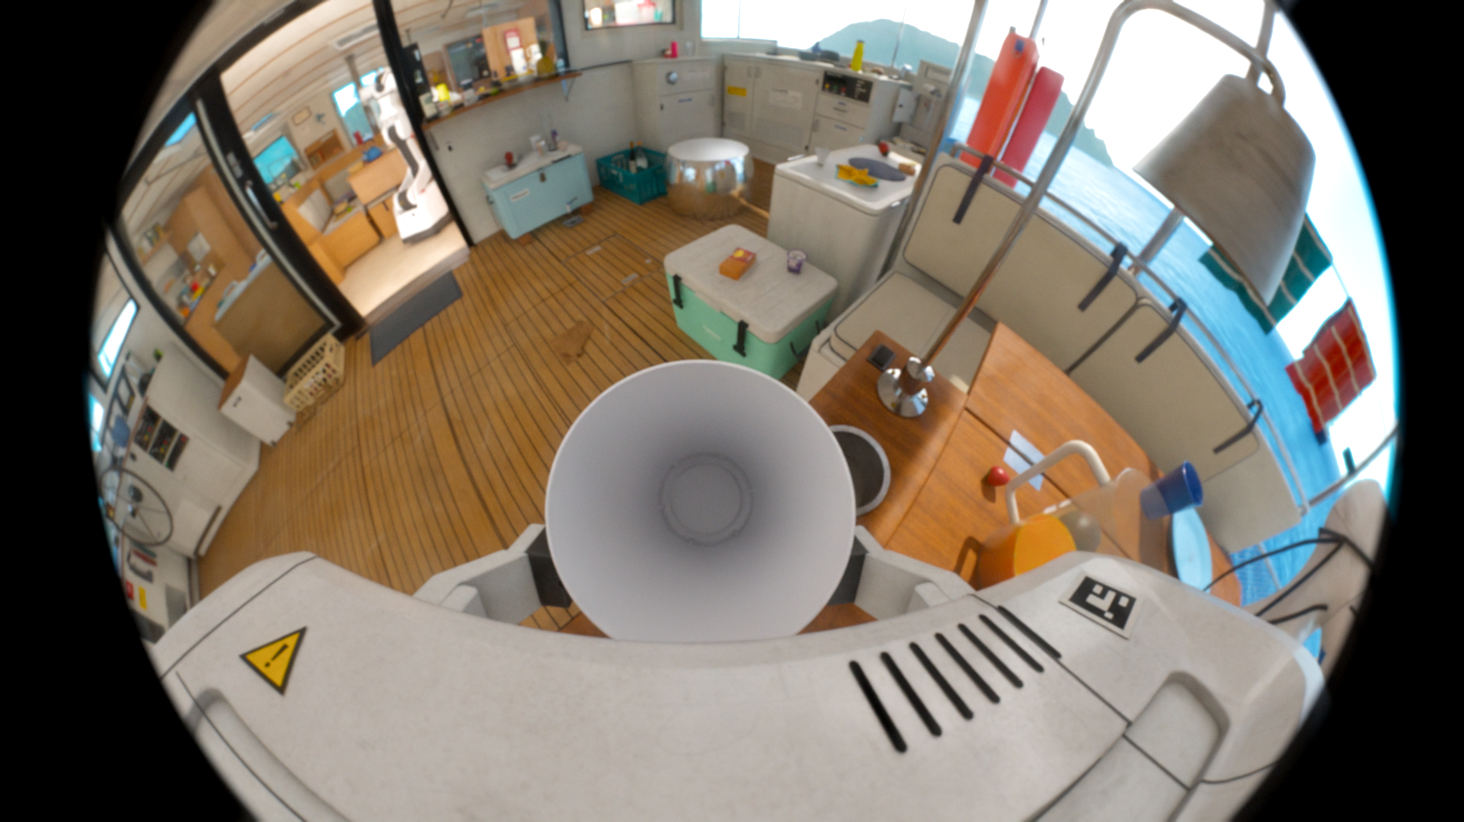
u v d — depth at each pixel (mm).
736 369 84
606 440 93
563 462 75
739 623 78
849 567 78
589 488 90
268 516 603
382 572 700
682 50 1883
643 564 105
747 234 1231
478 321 1401
